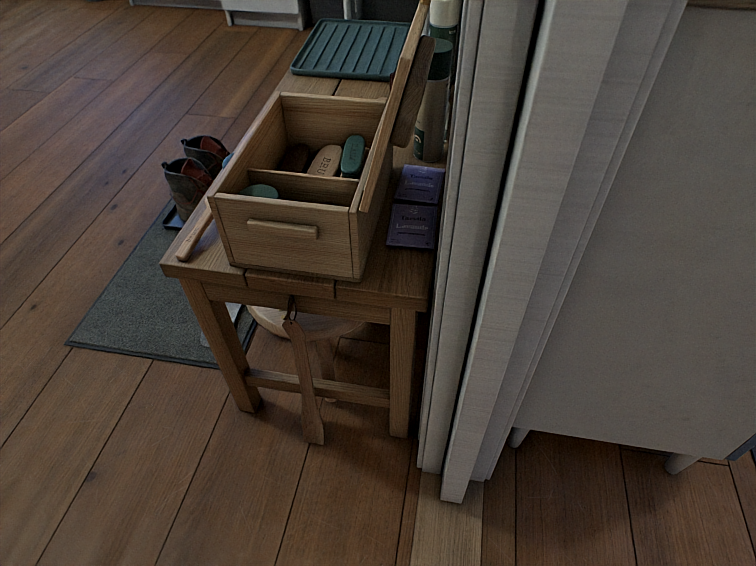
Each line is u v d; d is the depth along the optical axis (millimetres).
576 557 862
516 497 931
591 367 725
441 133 831
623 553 866
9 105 1934
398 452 990
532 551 869
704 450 840
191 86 2026
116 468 974
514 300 483
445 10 875
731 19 375
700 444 828
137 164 1661
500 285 471
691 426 793
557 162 365
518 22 346
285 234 618
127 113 1886
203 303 781
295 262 670
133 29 2422
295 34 2366
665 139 453
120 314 1222
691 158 462
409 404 903
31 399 1076
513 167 398
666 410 772
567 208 453
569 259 498
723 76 405
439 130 824
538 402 821
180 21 2485
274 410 1054
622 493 934
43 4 2658
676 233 526
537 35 352
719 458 850
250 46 2280
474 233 495
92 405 1066
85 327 1196
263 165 751
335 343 1168
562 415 838
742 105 419
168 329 1190
